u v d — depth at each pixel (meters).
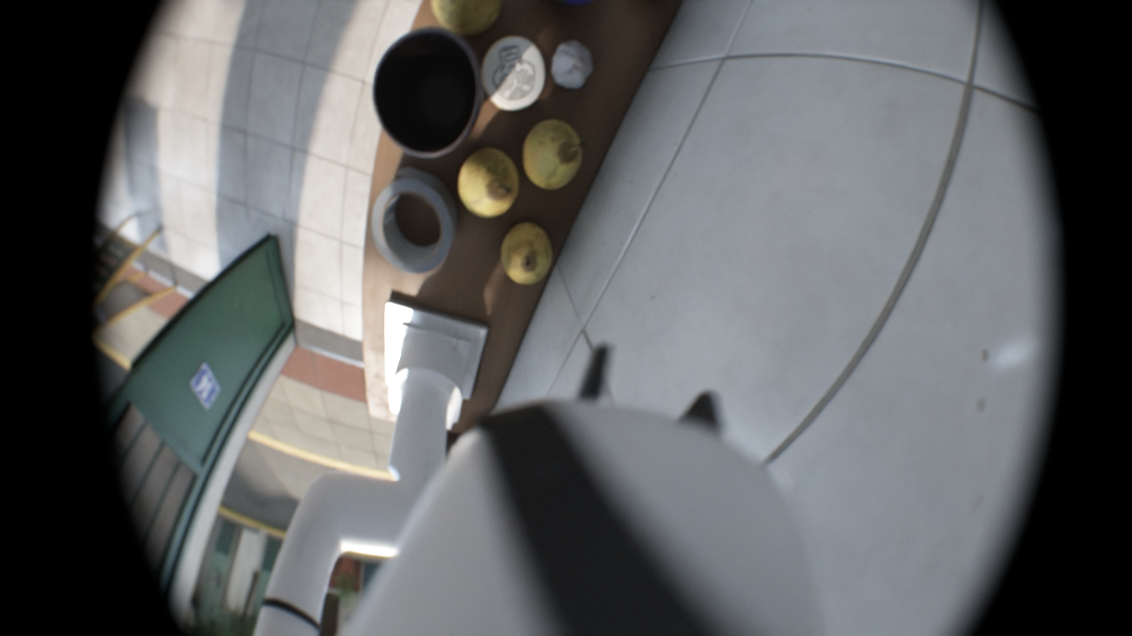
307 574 0.077
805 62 0.099
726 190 0.155
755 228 0.131
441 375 0.323
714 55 0.178
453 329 0.377
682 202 0.192
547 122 0.244
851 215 0.079
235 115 0.334
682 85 0.215
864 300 0.070
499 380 0.491
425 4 0.164
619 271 0.249
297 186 0.642
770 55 0.125
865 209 0.072
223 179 0.401
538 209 0.342
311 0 0.321
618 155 0.303
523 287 0.399
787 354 0.102
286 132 0.517
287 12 0.287
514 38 0.213
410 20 0.552
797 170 0.108
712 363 0.141
